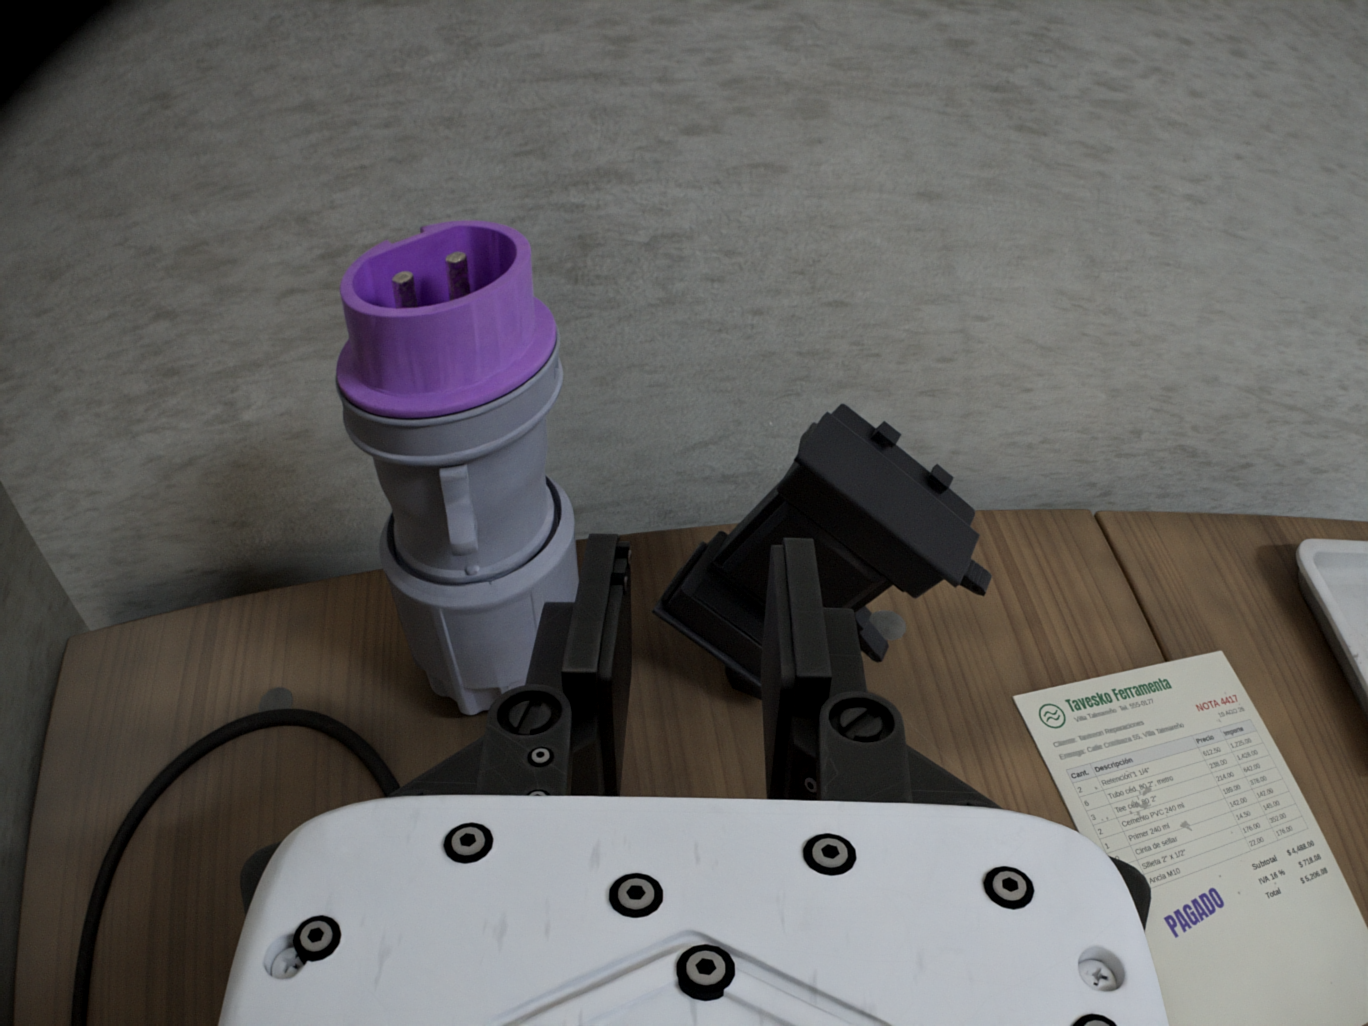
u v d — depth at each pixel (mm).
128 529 328
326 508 359
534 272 288
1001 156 274
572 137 242
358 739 304
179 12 150
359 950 88
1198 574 392
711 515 423
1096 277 330
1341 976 308
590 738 138
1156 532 400
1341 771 352
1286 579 400
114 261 220
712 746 324
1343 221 300
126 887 274
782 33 220
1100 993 93
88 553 330
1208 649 372
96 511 312
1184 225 306
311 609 333
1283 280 333
